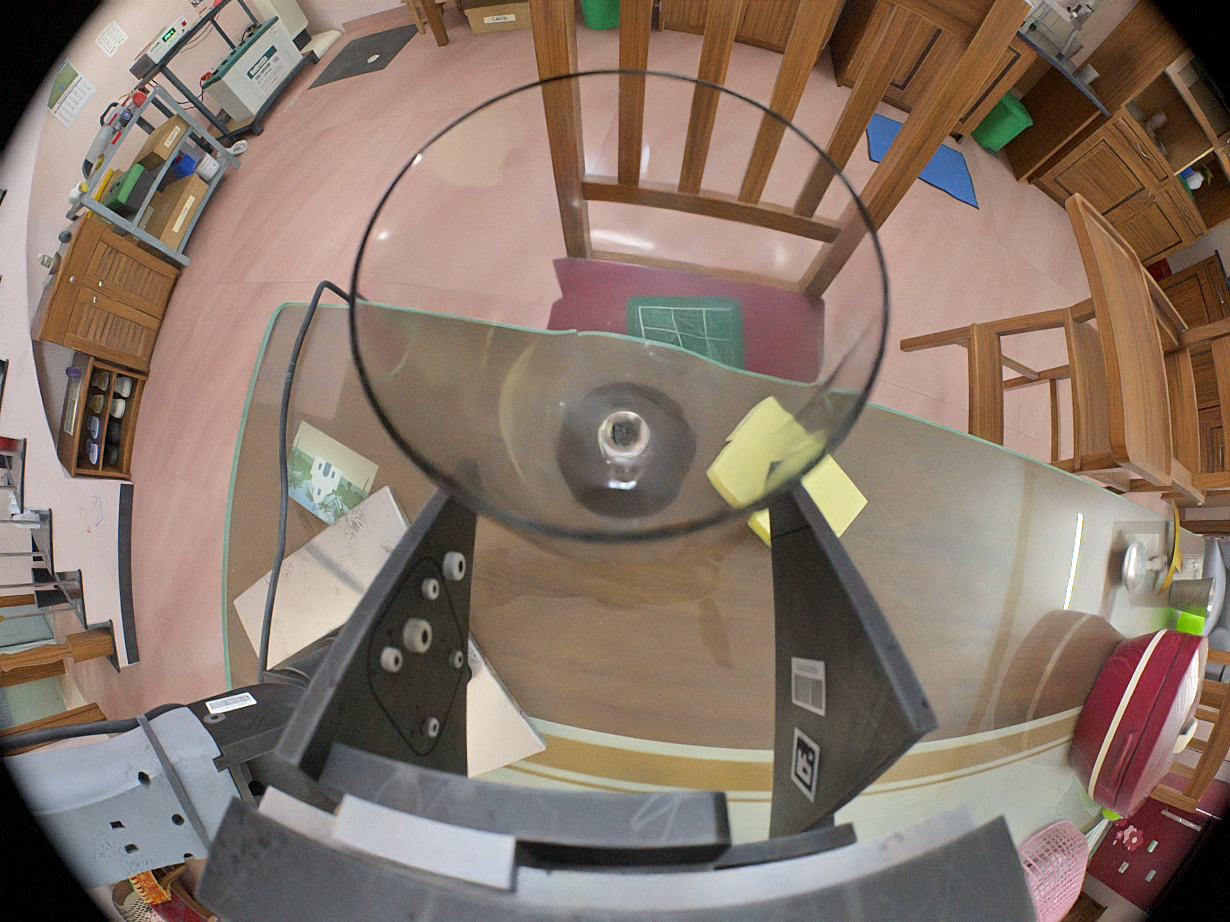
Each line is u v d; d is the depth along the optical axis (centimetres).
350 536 24.7
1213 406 61.2
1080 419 47.4
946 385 105.1
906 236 109.8
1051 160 95.2
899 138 31.1
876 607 5.7
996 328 70.2
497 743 23.5
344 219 109.3
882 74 23.7
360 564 24.5
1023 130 99.8
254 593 24.1
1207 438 66.4
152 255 86.4
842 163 36.3
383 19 121.8
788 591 8.7
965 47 16.2
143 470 100.7
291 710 13.2
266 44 83.0
